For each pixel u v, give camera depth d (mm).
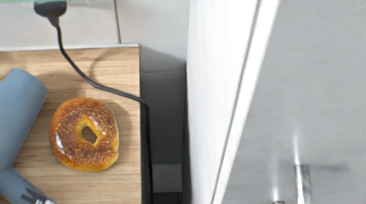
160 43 997
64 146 906
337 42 266
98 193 912
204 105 630
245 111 335
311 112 338
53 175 919
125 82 972
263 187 469
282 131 362
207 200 621
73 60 983
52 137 913
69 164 906
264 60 280
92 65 981
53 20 839
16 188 859
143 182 1170
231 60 375
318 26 253
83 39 975
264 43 267
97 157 906
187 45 1000
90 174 921
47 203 855
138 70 980
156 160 1526
